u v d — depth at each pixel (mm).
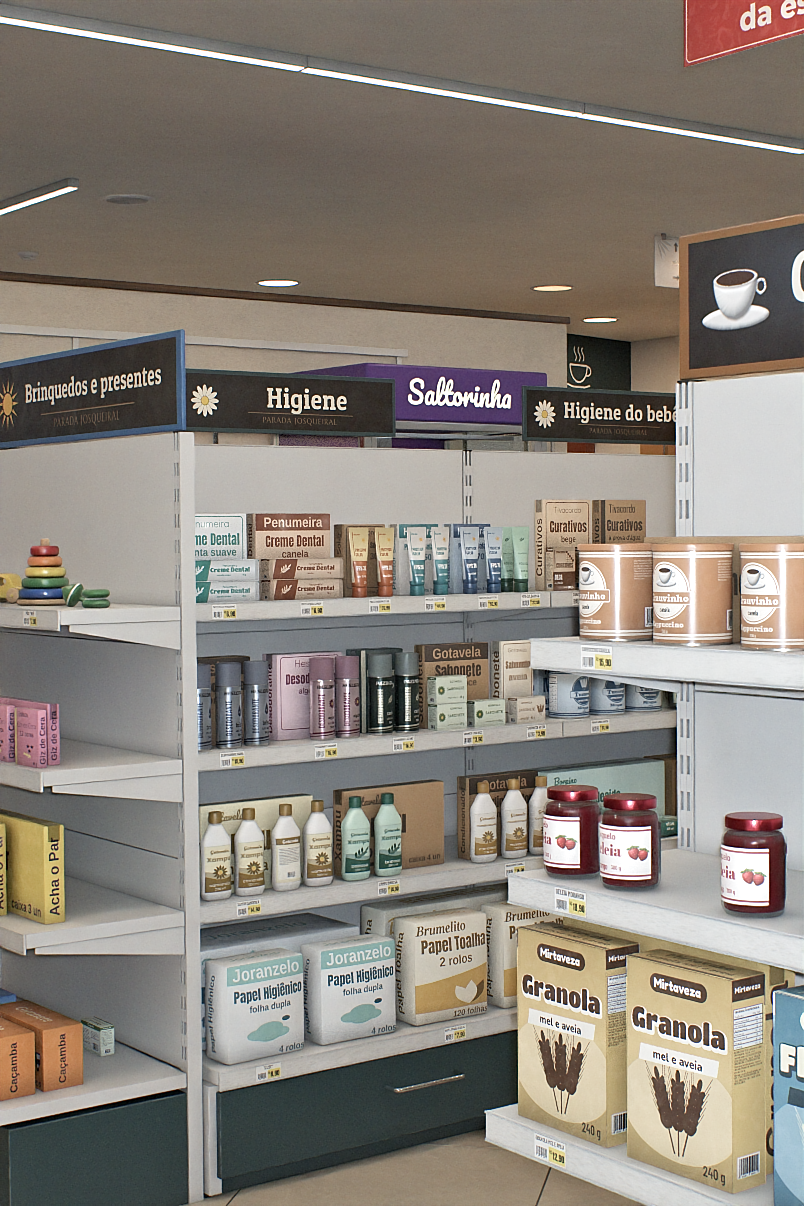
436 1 5063
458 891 4364
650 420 5045
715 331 2537
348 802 4067
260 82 5949
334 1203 3732
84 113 6360
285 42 5469
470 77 5909
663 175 7561
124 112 6351
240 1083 3760
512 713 4343
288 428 4366
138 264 9894
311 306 7249
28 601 3791
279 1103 3819
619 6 5127
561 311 12166
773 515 2458
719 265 2528
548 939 2342
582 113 6268
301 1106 3851
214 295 6980
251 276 10391
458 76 5894
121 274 10265
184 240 9107
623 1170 2211
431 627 4595
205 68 5764
